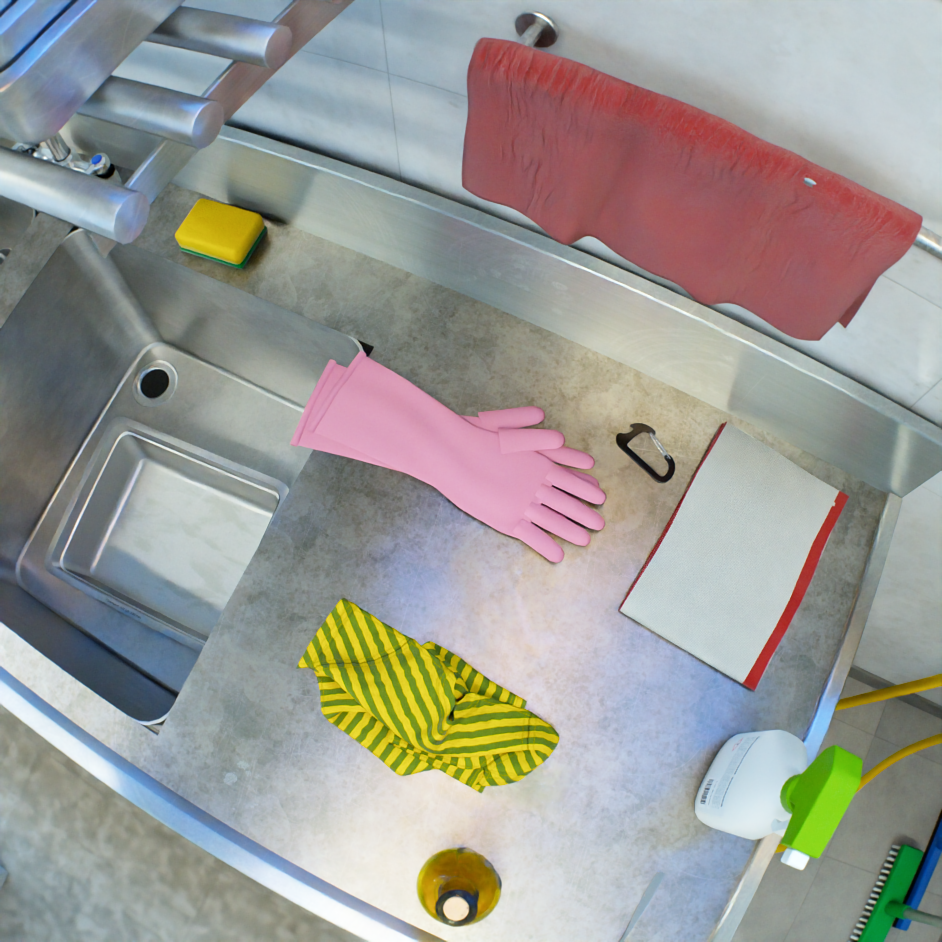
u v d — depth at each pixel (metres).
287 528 0.860
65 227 1.002
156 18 0.337
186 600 1.165
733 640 0.807
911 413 0.738
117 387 1.279
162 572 1.179
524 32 0.544
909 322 0.648
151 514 1.209
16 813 1.563
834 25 0.428
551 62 0.521
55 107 0.308
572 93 0.526
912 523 0.957
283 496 1.113
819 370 0.753
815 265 0.557
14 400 1.039
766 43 0.474
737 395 0.857
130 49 0.337
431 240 0.873
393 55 0.663
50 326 1.051
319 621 0.828
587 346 0.925
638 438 0.891
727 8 0.463
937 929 1.448
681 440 0.890
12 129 0.301
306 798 0.768
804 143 0.540
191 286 1.024
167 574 1.178
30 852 1.533
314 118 0.805
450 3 0.575
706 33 0.493
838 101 0.485
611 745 0.784
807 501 0.855
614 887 0.735
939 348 0.653
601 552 0.850
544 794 0.769
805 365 0.754
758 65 0.496
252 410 1.264
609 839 0.752
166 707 0.975
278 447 1.244
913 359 0.688
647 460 0.882
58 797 1.582
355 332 0.936
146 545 1.192
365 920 0.715
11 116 0.291
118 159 1.017
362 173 0.831
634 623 0.825
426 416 0.890
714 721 0.790
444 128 0.733
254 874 0.729
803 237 0.546
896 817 1.553
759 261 0.598
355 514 0.865
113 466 1.176
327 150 0.853
